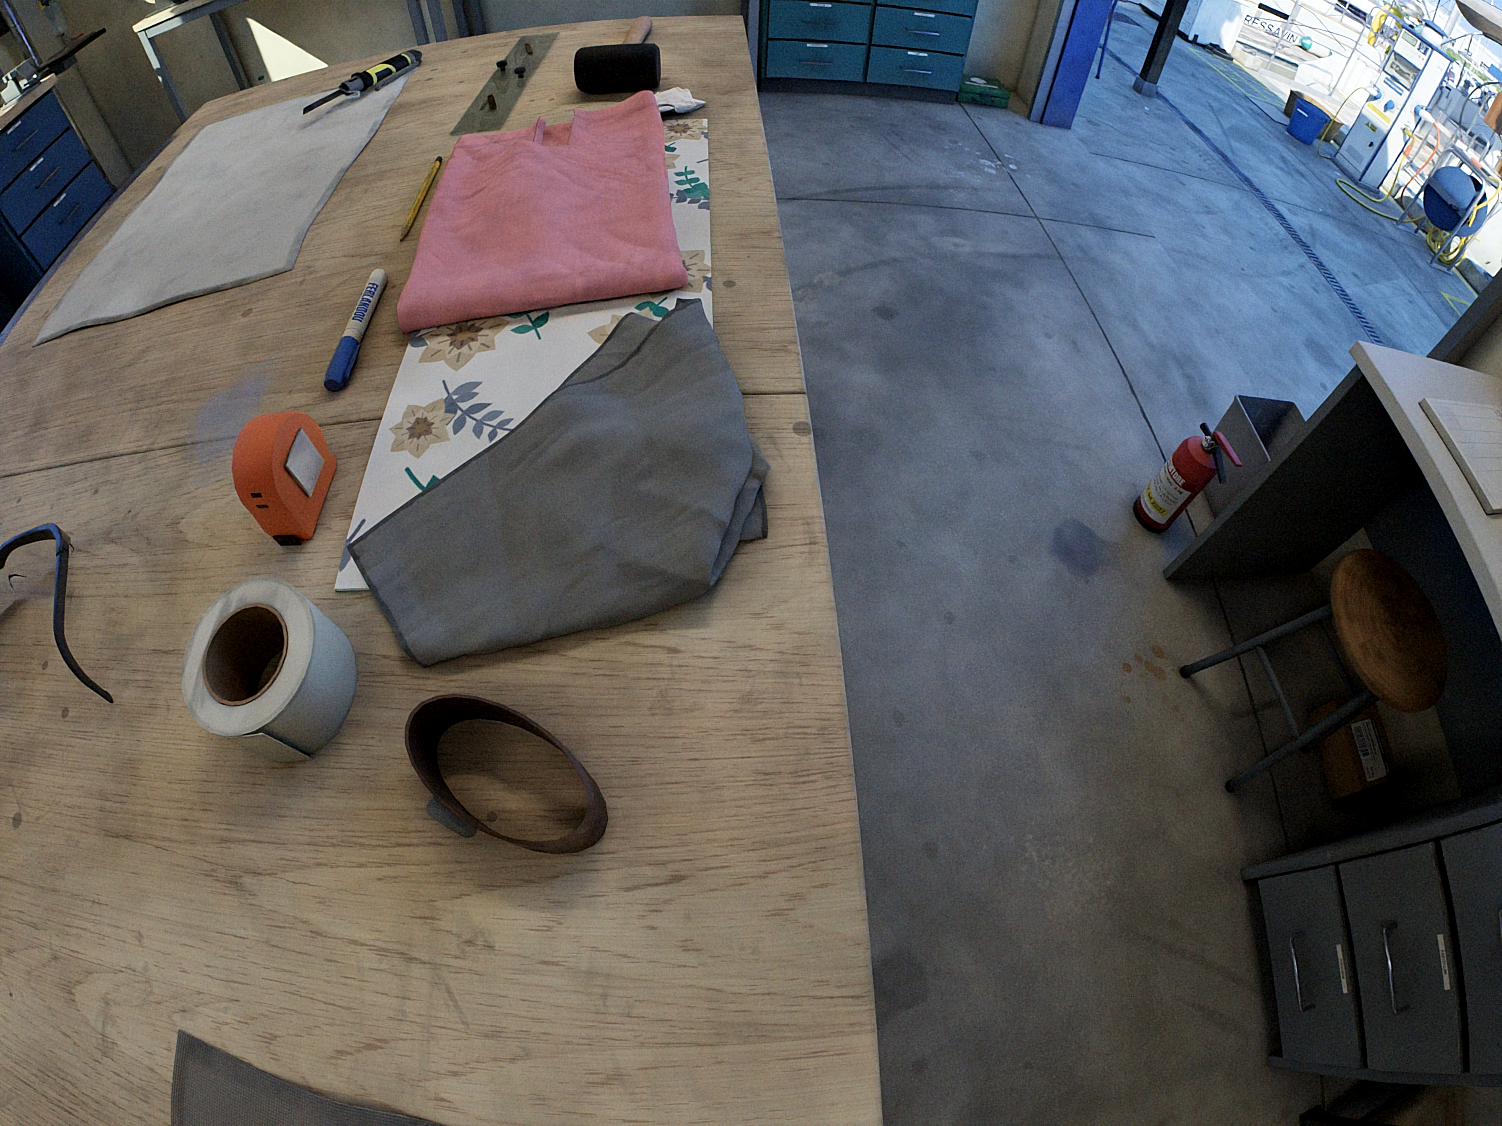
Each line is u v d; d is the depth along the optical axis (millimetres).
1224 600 1403
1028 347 1778
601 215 529
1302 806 1157
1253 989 978
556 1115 242
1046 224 2128
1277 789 1179
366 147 647
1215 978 997
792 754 330
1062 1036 968
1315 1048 779
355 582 365
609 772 323
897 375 1691
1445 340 910
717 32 819
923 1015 998
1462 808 676
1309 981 837
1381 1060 630
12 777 287
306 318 487
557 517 371
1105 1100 902
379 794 310
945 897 1100
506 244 507
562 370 447
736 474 382
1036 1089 922
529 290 462
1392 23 5405
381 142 650
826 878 301
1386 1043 632
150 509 391
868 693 1285
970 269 1945
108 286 536
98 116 2155
